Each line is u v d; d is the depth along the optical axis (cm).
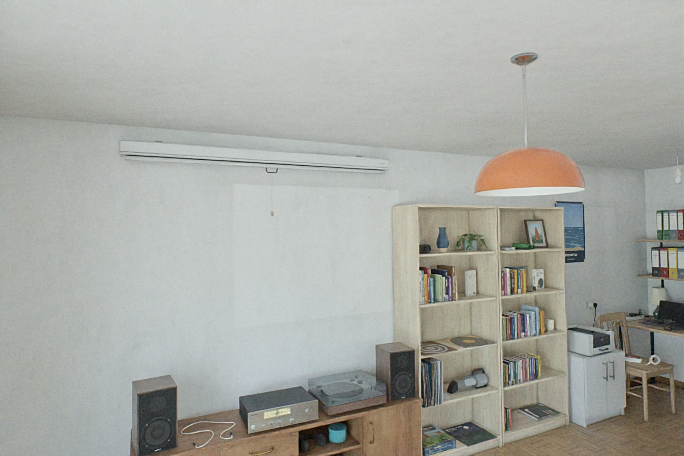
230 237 291.4
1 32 142.3
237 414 273.1
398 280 338.3
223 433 247.5
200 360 280.7
